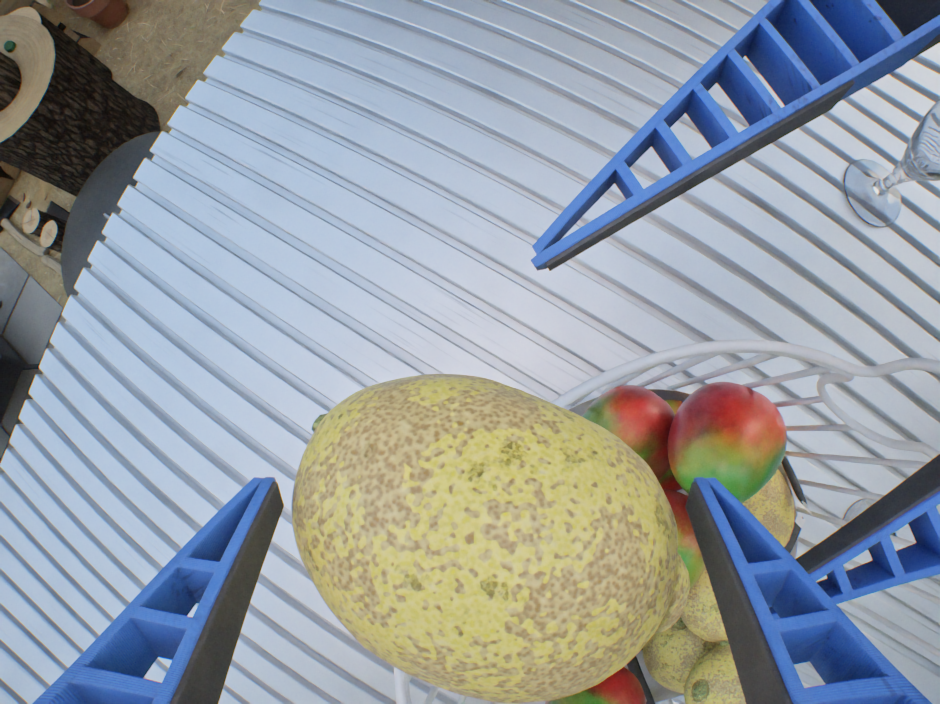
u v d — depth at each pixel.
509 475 0.096
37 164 1.092
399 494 0.095
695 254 0.467
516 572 0.088
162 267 0.518
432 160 0.499
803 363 0.459
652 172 0.479
